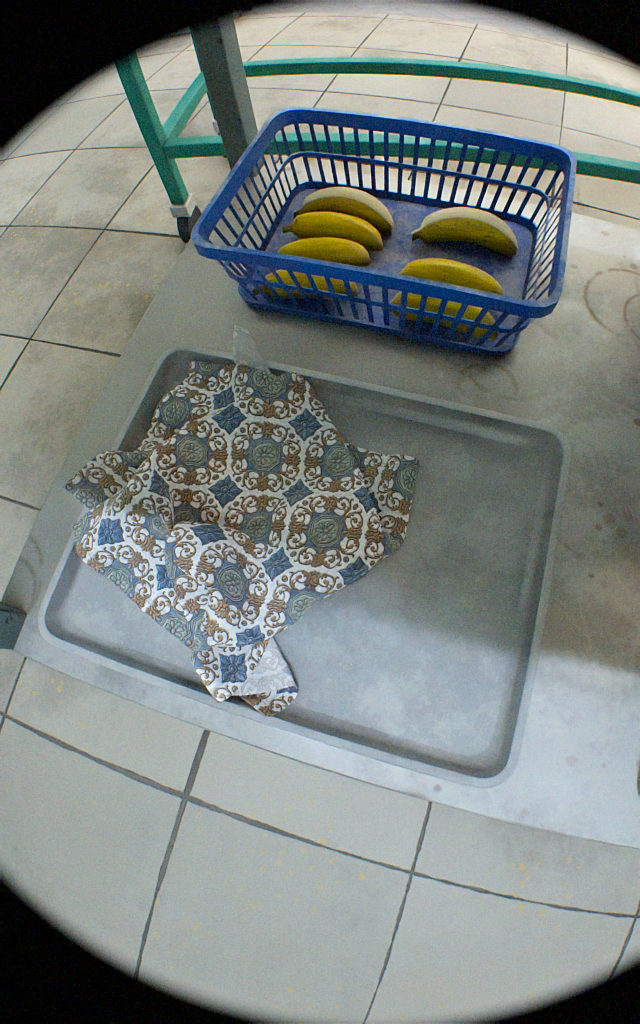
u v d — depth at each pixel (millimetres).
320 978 471
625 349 481
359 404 426
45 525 432
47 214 910
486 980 464
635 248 532
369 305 452
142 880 510
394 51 1098
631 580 401
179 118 682
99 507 377
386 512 382
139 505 355
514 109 982
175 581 346
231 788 548
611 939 472
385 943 485
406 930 490
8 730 570
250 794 545
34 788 546
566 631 389
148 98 581
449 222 497
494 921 490
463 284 476
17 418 731
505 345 481
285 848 524
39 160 999
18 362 771
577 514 422
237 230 554
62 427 722
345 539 368
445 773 310
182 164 938
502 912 493
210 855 522
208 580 329
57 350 775
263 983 468
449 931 488
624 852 508
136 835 529
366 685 349
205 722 372
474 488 398
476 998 456
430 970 472
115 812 538
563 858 511
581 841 516
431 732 337
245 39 1173
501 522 388
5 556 652
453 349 484
